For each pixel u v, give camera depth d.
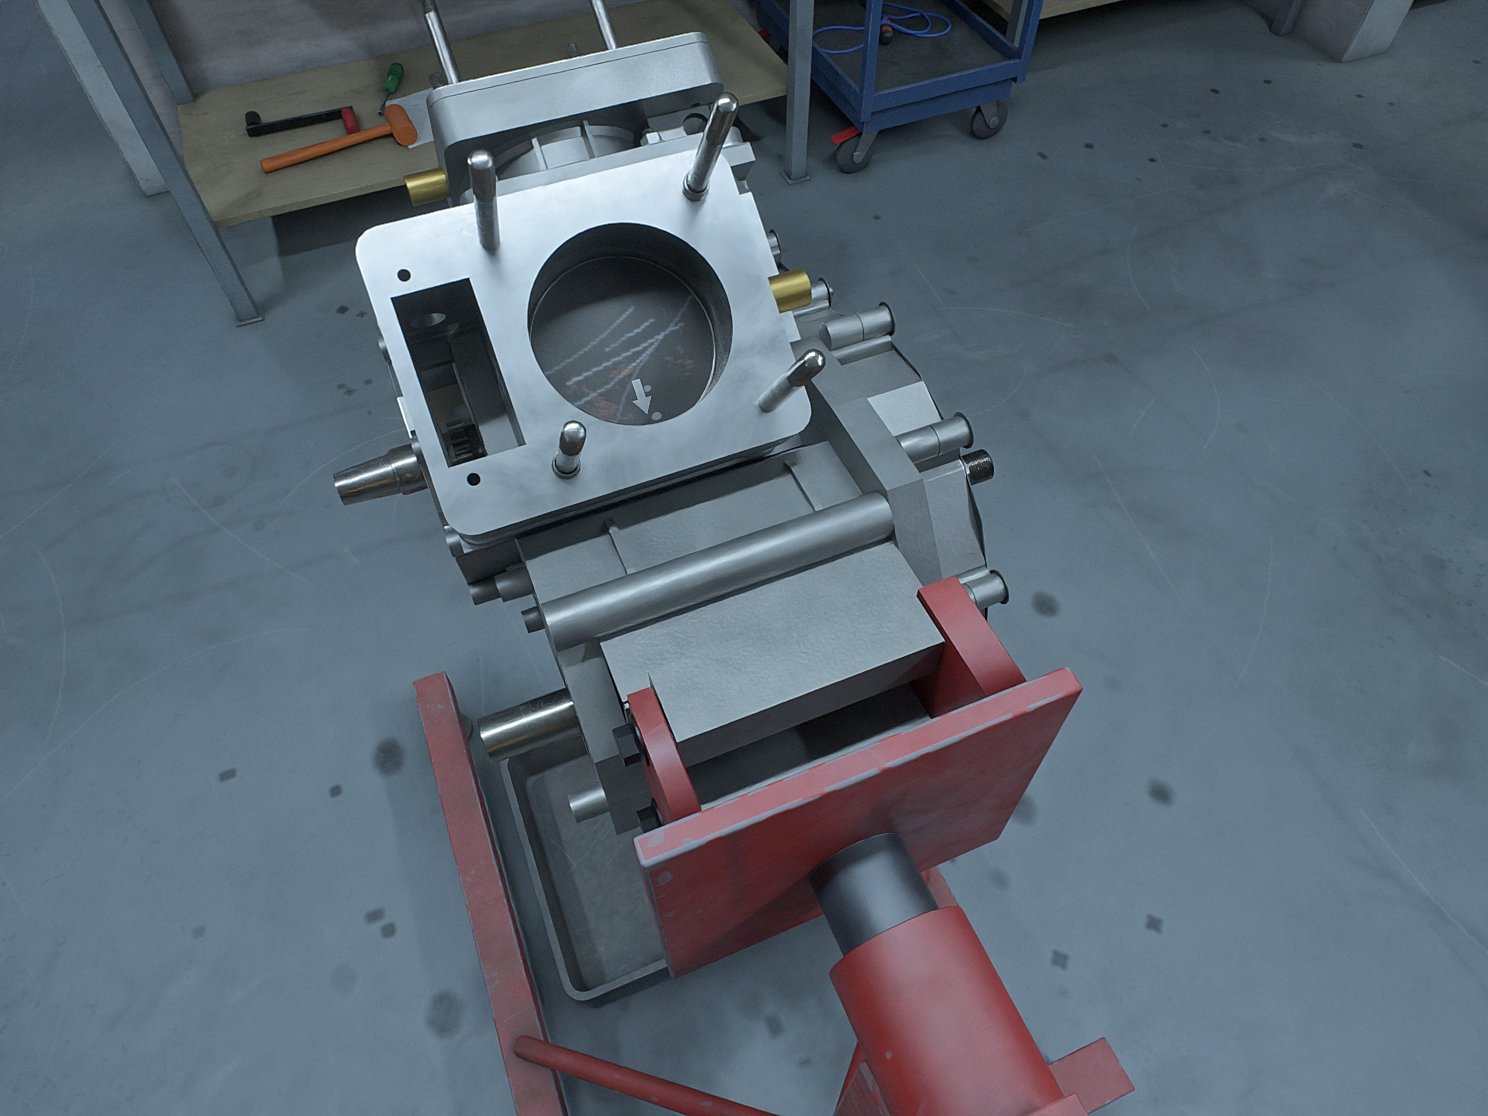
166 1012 1.283
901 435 0.466
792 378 0.403
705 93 0.604
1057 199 2.326
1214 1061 1.223
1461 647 1.571
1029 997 1.272
